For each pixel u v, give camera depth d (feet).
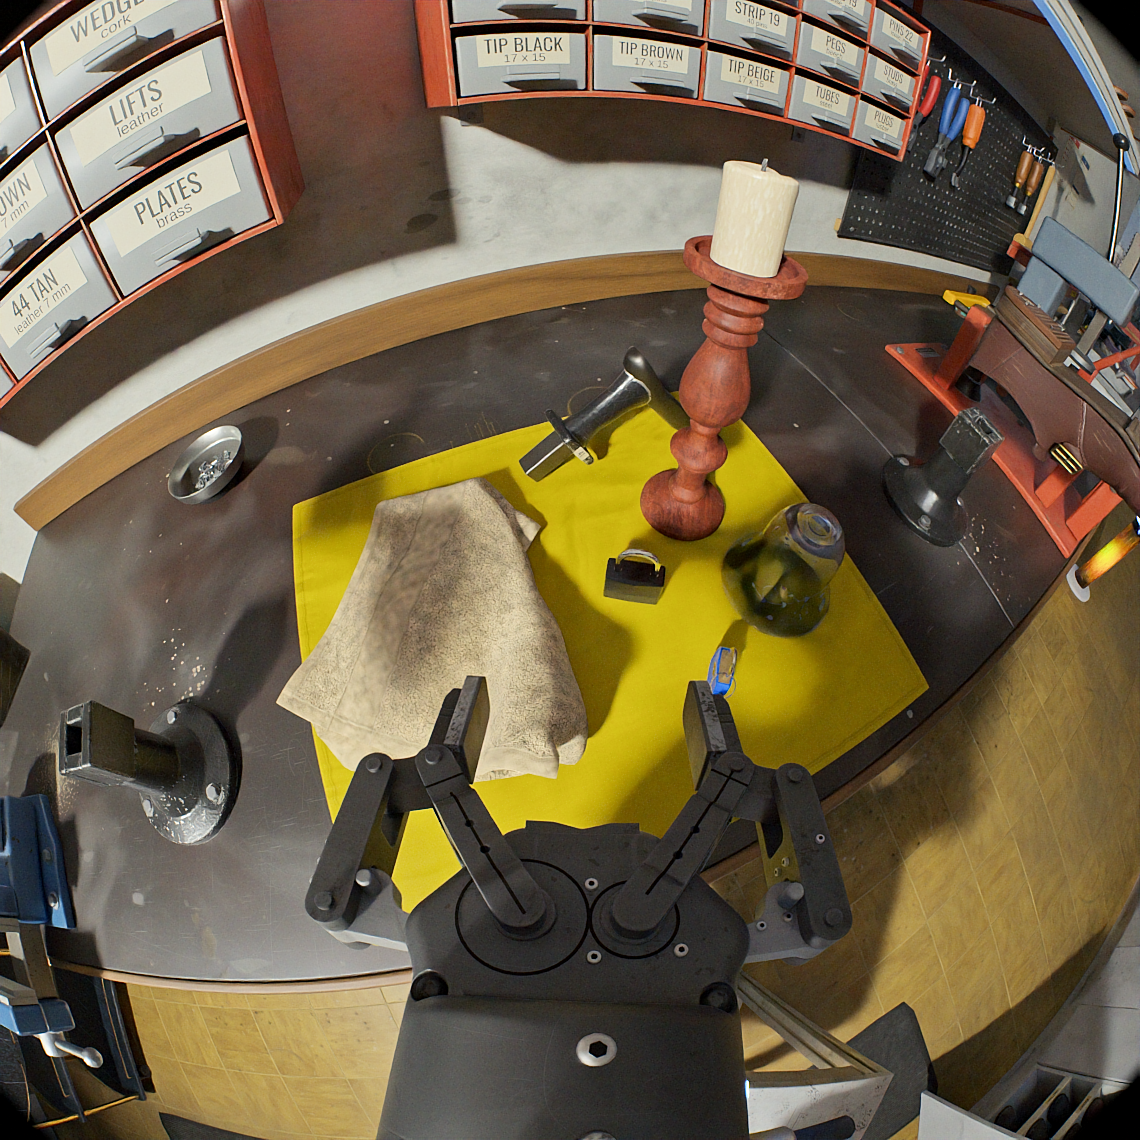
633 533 1.255
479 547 1.132
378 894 0.307
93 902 0.615
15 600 1.588
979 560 1.192
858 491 1.343
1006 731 3.331
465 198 1.397
